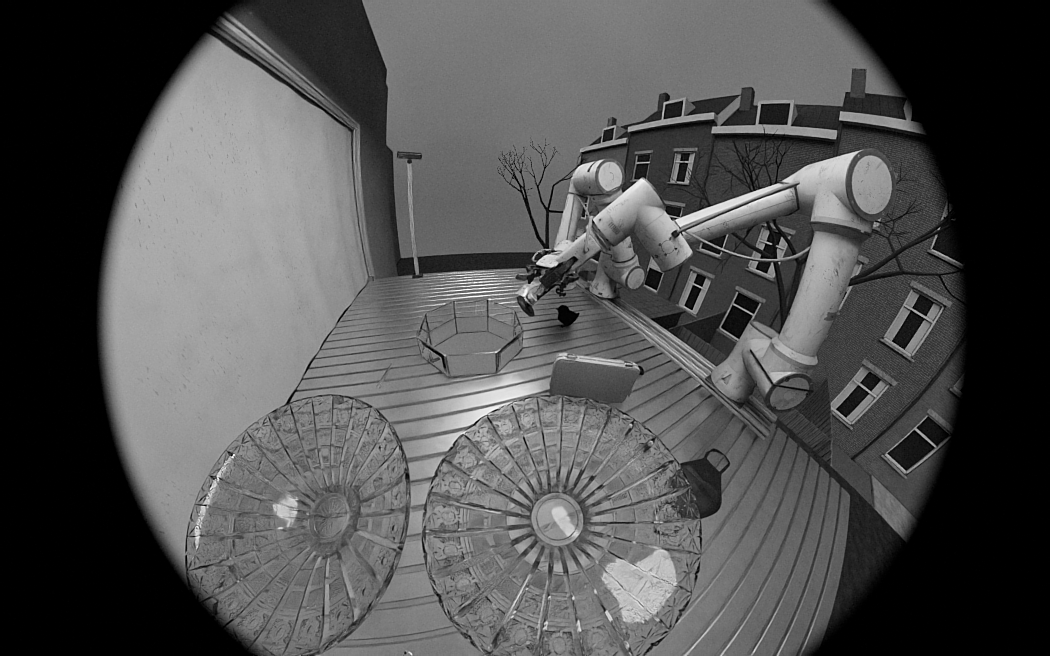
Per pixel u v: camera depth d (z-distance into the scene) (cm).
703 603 11.8
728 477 29.4
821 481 20.9
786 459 29.2
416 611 11.9
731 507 23.8
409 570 16.7
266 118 18.1
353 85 55.4
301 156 34.9
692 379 57.2
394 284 98.3
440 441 35.6
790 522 17.4
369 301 80.1
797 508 18.7
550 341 69.2
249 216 22.1
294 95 23.0
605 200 62.1
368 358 51.3
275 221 30.2
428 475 29.5
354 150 65.5
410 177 82.8
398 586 14.0
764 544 15.9
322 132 40.8
